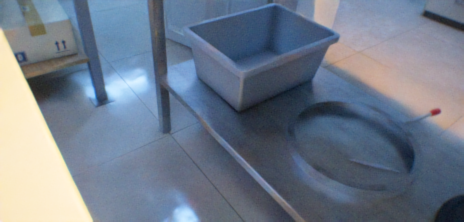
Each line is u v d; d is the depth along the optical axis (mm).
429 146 883
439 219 676
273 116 942
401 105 1467
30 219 142
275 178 765
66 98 1362
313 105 983
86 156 1125
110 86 1446
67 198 152
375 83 1596
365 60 1768
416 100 1504
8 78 221
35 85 1418
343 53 1816
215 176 1090
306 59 989
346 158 830
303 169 789
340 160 823
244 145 843
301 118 943
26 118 192
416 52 1878
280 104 988
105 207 975
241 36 1132
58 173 162
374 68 1707
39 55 1160
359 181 774
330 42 980
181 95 994
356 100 1028
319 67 1172
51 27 1131
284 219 980
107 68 1556
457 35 2099
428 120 1394
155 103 1372
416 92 1556
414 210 718
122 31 1859
